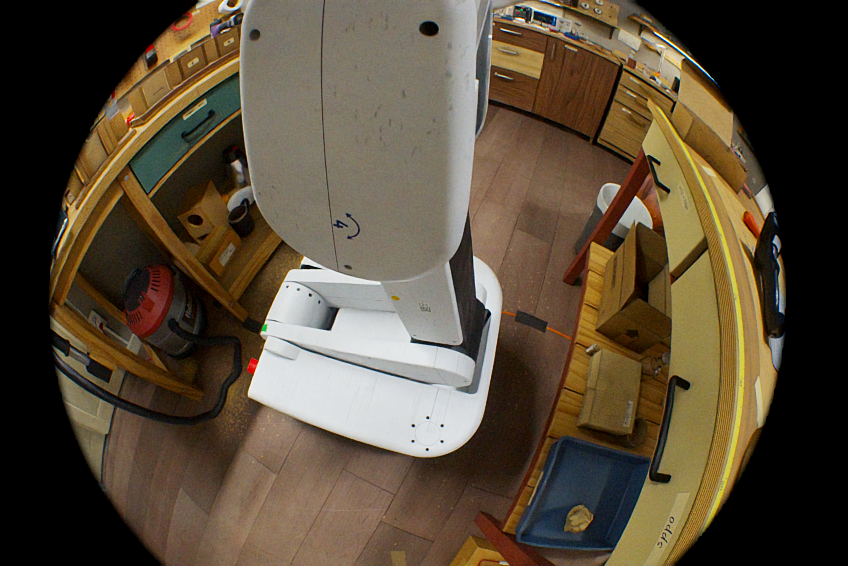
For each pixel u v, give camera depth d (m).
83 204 0.243
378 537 0.730
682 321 0.271
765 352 0.127
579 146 1.687
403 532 0.742
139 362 0.580
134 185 0.405
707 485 0.097
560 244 1.257
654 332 0.607
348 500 0.791
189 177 1.012
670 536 0.103
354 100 0.107
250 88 0.101
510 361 1.016
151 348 0.831
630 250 0.653
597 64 1.118
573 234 1.289
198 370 0.972
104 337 0.439
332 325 0.844
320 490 0.802
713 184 0.264
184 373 0.961
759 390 0.109
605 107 1.368
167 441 0.806
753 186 0.984
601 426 0.565
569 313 1.099
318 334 0.610
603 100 1.330
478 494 0.804
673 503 0.136
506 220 1.313
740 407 0.110
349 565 0.666
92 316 0.628
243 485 0.778
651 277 0.771
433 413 0.583
